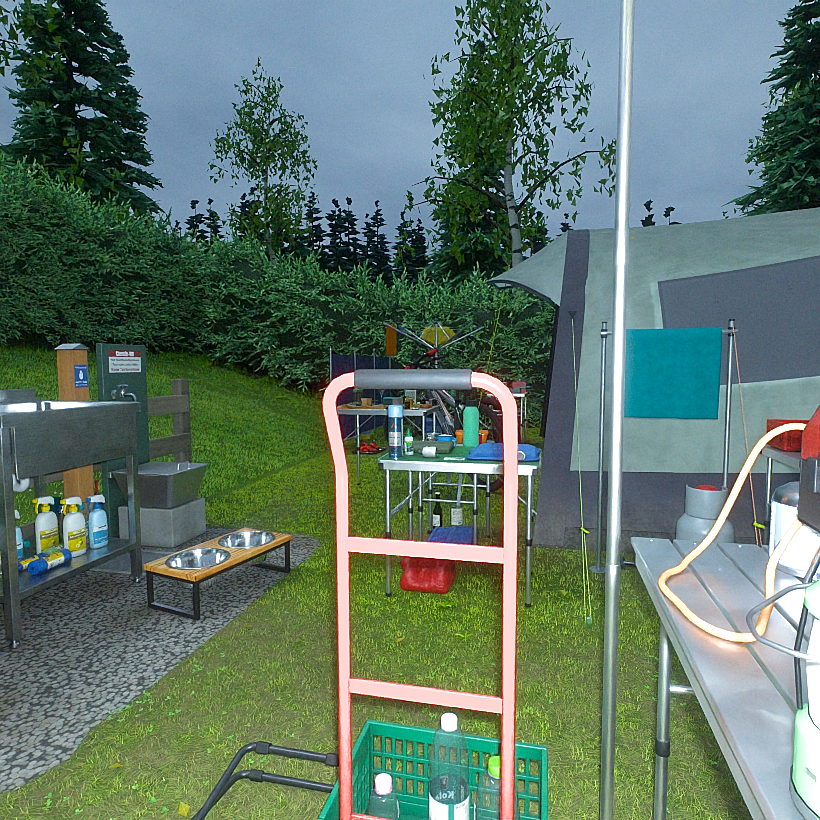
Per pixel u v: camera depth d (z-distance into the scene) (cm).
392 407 244.2
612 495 104.7
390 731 125.2
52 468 216.9
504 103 1280.2
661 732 103.7
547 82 1285.8
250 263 1075.8
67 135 1332.1
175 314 1070.5
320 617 228.9
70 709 167.8
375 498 429.0
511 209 1351.2
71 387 289.3
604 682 108.2
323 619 227.1
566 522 320.1
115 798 133.4
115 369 324.8
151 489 316.5
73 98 1404.1
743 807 130.0
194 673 187.5
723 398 321.3
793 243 356.4
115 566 286.8
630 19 97.7
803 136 1370.8
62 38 1371.3
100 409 239.2
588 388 354.9
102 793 134.9
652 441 327.1
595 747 150.5
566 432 344.7
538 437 794.5
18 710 167.4
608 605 106.5
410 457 249.0
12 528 202.6
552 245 446.1
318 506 409.4
